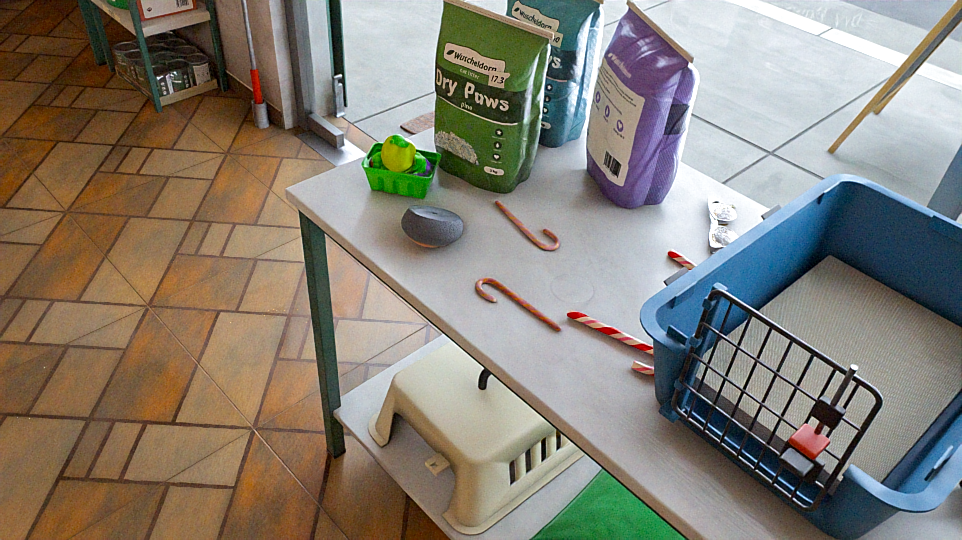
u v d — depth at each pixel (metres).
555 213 1.220
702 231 1.208
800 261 1.113
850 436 0.884
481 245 1.150
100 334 1.906
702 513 0.833
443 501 1.435
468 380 1.461
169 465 1.642
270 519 1.562
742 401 0.912
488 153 1.197
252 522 1.555
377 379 1.643
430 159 1.245
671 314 0.902
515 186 1.263
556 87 1.280
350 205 1.204
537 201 1.242
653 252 1.162
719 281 0.955
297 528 1.551
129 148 2.511
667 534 1.305
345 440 1.714
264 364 1.865
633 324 1.044
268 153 2.540
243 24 2.548
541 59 1.128
